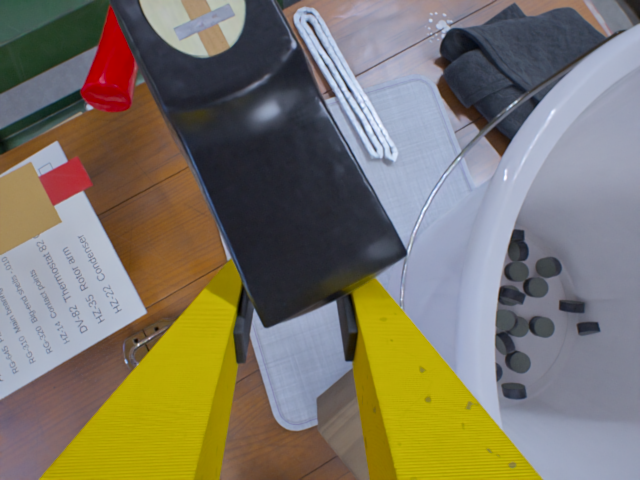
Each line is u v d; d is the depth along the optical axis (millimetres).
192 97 57
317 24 401
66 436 350
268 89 59
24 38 339
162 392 52
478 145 395
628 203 269
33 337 310
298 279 66
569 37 386
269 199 64
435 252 204
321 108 64
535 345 362
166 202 380
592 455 263
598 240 318
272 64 58
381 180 383
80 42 372
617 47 117
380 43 407
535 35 383
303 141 64
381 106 393
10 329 311
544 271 359
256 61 58
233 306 71
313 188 65
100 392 355
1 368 309
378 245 68
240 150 63
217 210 64
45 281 313
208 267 372
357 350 70
